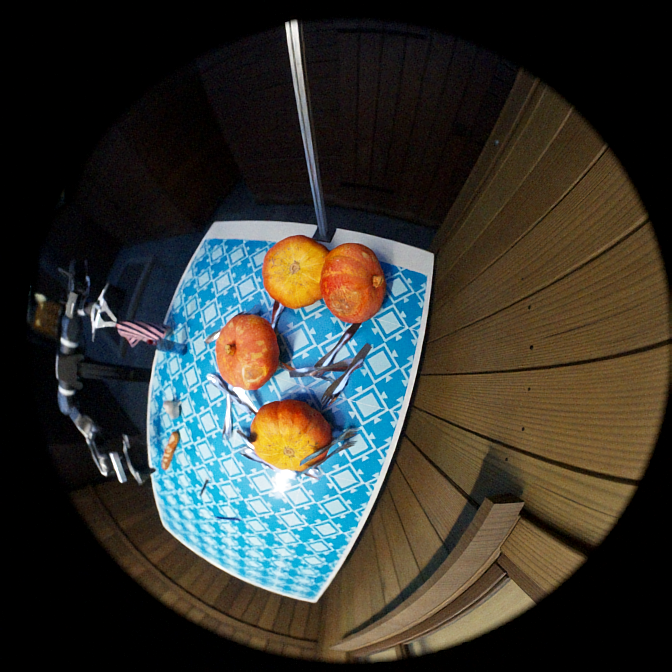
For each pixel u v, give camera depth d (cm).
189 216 125.7
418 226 150.6
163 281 141.8
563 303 13.0
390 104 45.7
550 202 11.5
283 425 30.5
